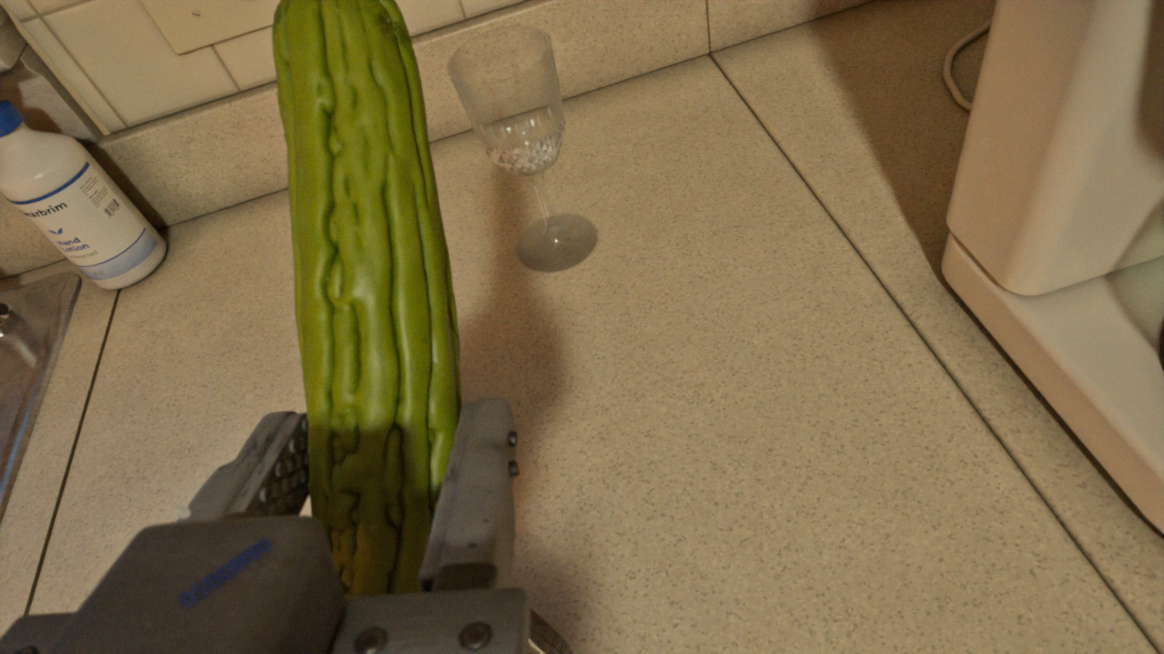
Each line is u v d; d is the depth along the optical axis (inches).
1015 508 15.23
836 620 14.56
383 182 6.22
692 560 15.94
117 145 25.98
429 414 6.32
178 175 27.31
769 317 19.76
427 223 6.46
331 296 6.13
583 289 21.89
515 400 19.75
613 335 20.50
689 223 22.77
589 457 18.13
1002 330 17.03
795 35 28.29
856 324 19.03
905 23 27.27
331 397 6.22
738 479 16.93
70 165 23.68
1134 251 15.77
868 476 16.33
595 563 16.35
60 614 4.27
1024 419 16.43
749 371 18.78
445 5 25.60
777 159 23.85
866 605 14.62
